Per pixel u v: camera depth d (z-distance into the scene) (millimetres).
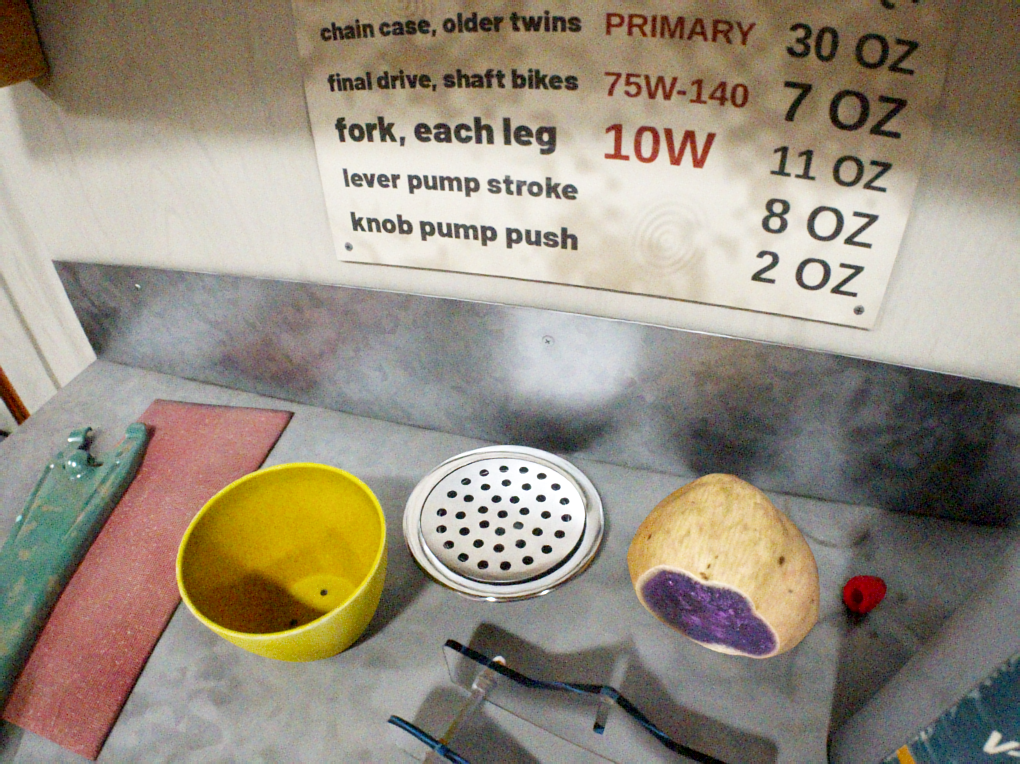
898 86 204
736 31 213
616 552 330
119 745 238
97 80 320
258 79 293
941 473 308
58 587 301
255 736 248
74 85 327
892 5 186
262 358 427
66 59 316
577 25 232
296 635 222
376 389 408
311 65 276
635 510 354
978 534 314
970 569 296
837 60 207
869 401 297
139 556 329
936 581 293
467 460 358
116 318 459
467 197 300
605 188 275
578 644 287
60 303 486
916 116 208
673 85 236
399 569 327
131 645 281
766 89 224
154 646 283
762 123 233
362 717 258
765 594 243
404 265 339
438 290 348
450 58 256
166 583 315
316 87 283
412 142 289
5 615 275
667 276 294
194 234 379
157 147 341
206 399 454
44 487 359
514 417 385
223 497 281
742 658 273
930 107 204
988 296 245
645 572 274
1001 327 251
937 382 276
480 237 313
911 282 256
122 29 293
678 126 246
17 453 407
